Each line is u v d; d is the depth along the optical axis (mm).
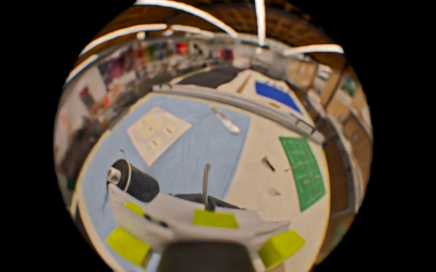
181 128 323
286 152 267
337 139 473
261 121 363
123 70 1478
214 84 589
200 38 3294
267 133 322
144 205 51
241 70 1110
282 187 201
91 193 117
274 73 4827
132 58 1488
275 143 294
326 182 174
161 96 509
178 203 62
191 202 69
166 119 356
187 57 2180
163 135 303
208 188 209
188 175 226
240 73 968
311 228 93
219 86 583
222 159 256
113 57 836
